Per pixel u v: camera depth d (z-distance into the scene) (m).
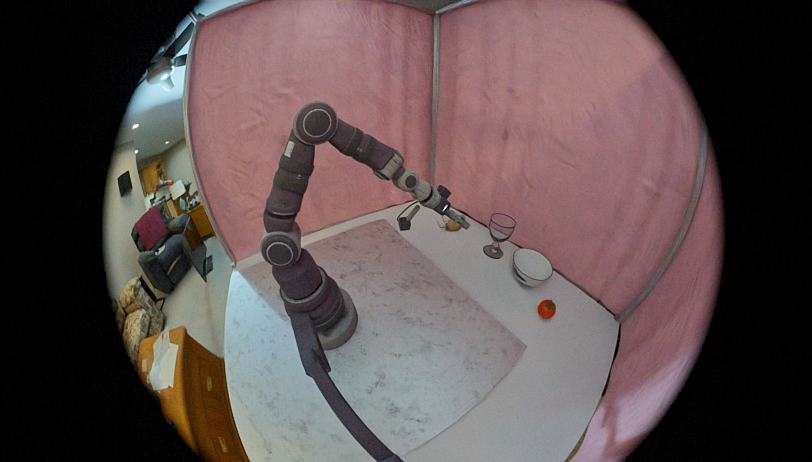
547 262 0.491
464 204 0.875
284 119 0.454
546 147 0.448
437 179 0.976
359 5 0.302
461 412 0.219
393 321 0.402
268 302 0.398
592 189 0.360
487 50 0.429
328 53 0.396
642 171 0.192
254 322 0.332
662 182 0.132
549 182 0.489
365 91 0.567
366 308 0.429
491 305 0.450
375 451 0.095
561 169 0.435
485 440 0.163
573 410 0.148
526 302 0.445
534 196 0.551
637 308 0.222
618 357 0.186
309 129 0.172
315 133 0.180
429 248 0.657
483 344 0.345
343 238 0.673
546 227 0.544
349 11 0.306
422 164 0.910
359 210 0.830
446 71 0.631
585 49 0.160
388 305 0.441
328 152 0.619
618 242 0.313
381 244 0.649
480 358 0.317
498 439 0.158
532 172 0.522
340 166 0.672
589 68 0.193
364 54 0.469
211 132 0.279
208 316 0.773
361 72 0.511
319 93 0.478
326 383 0.167
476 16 0.352
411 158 0.858
